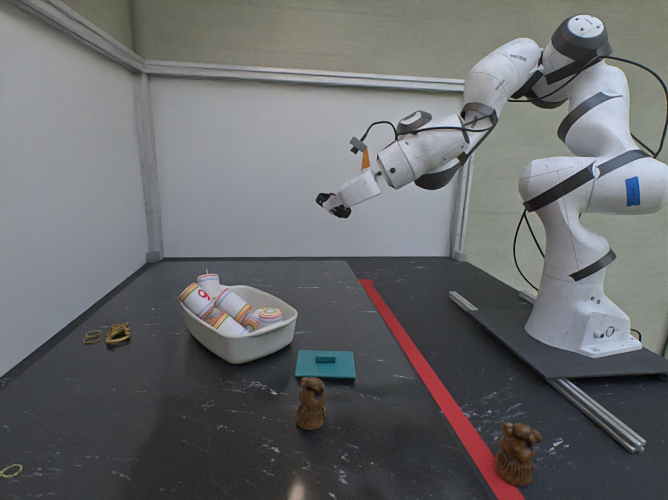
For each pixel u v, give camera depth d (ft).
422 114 2.508
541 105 3.009
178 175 4.429
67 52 2.778
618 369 2.246
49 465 1.535
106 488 1.438
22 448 1.617
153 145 4.269
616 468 1.616
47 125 2.542
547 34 4.881
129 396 1.982
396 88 4.475
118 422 1.790
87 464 1.545
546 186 2.389
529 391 2.143
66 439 1.675
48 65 2.553
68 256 2.791
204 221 4.598
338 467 1.570
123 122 3.755
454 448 1.694
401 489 1.475
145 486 1.452
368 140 4.618
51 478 1.474
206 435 1.725
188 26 4.390
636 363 2.321
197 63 4.053
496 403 2.027
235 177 4.519
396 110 4.574
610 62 5.066
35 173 2.419
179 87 4.204
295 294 3.522
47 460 1.559
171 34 4.390
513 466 1.511
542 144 5.236
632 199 2.187
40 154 2.468
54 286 2.620
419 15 4.649
